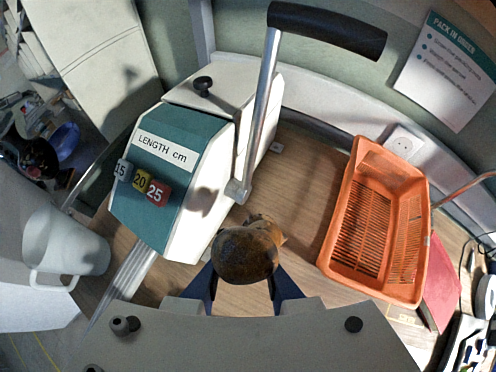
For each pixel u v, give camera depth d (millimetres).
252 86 224
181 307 61
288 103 403
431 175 294
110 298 201
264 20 275
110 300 199
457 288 193
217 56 369
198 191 192
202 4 247
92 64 311
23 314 327
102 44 297
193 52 430
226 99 210
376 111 287
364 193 365
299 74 321
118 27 300
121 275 220
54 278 561
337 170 399
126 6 267
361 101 292
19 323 294
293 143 438
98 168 529
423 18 98
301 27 89
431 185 324
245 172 232
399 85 233
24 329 324
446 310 177
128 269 225
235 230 84
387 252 298
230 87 224
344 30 75
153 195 170
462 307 181
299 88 352
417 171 284
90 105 379
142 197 199
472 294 185
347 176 282
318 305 60
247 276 72
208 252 317
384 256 295
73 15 165
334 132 415
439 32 93
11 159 867
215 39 366
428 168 289
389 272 272
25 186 694
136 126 206
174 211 186
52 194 432
